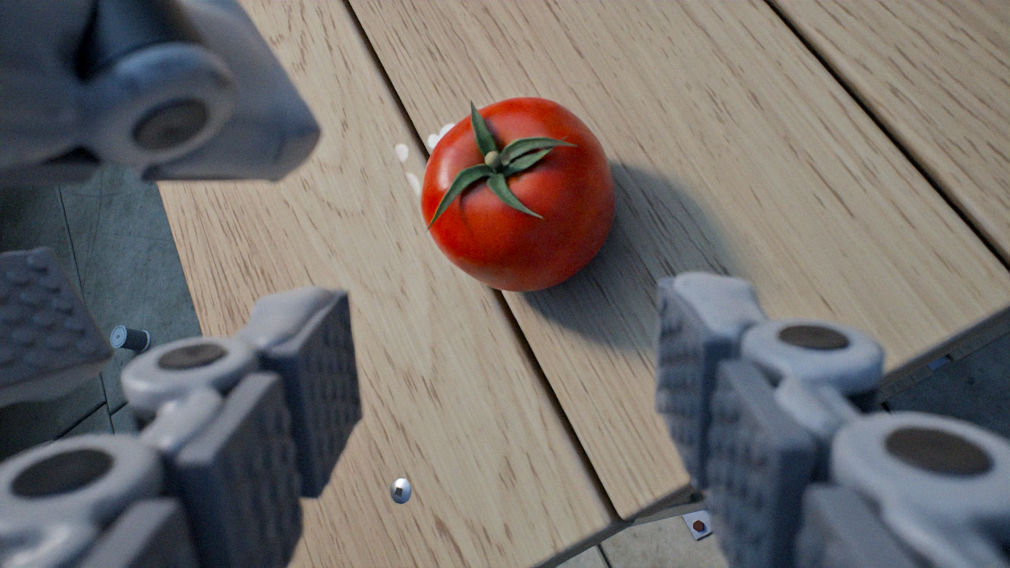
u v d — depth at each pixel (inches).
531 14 11.65
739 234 9.39
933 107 8.73
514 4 11.85
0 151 2.36
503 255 8.84
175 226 14.23
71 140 2.56
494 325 10.65
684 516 40.33
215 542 2.64
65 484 2.28
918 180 8.62
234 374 3.13
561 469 9.70
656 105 10.33
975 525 2.02
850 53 9.31
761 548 2.64
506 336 10.52
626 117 10.49
